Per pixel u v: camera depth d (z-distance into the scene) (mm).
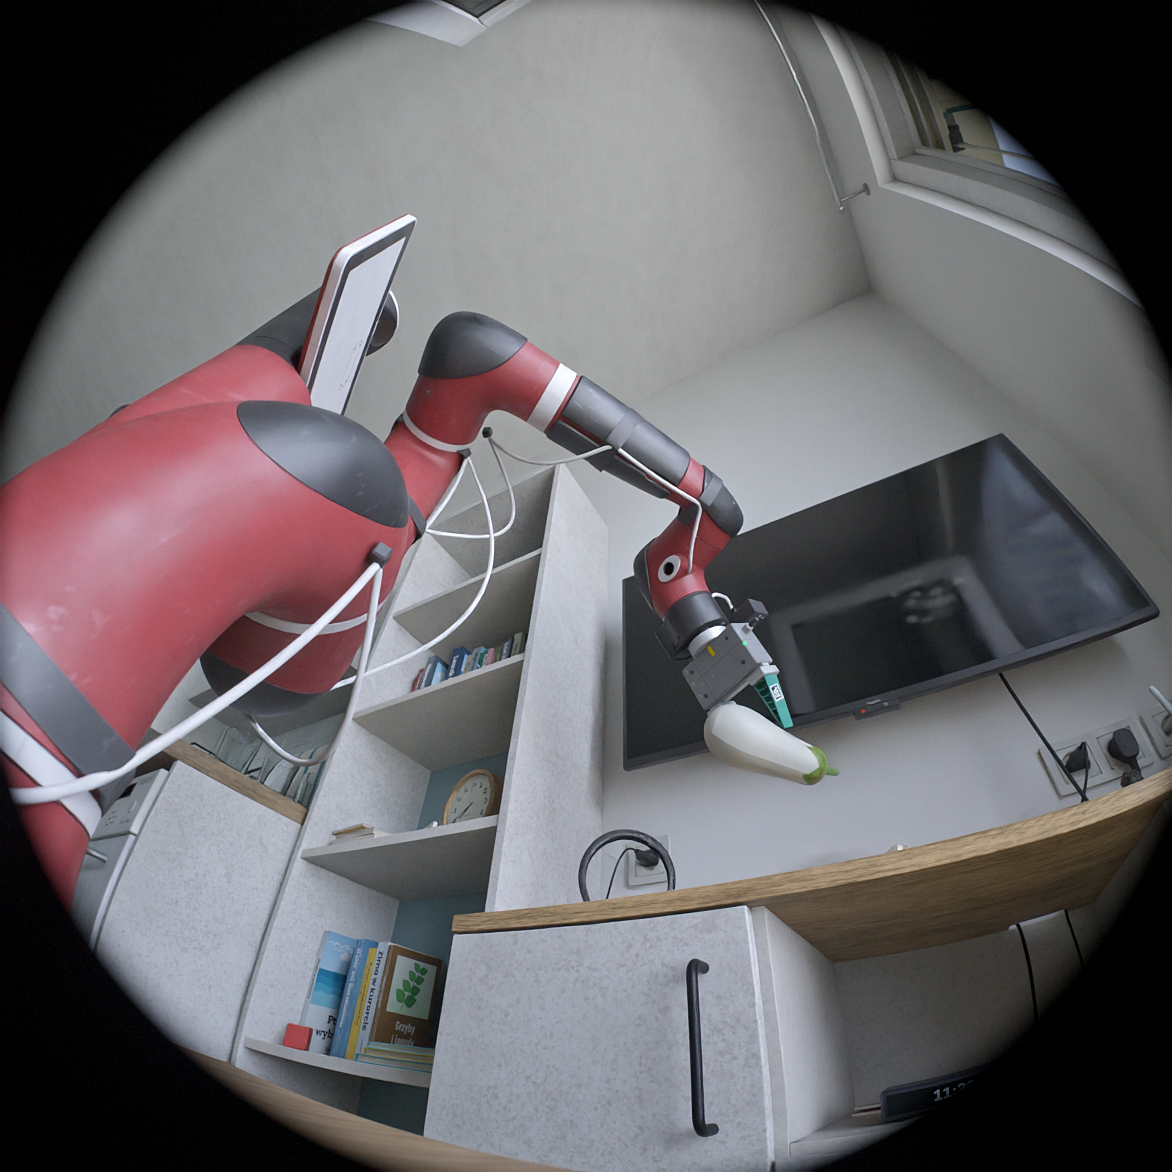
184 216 1754
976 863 410
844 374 1645
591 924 532
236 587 246
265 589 270
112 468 199
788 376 1806
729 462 1649
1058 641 719
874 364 1598
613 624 1432
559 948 530
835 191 1492
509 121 1595
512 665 1069
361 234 1845
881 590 942
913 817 781
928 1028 589
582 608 1331
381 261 399
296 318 398
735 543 1221
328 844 1069
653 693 1058
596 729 1173
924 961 646
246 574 250
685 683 1034
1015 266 928
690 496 712
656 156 1660
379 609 404
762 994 432
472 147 1651
